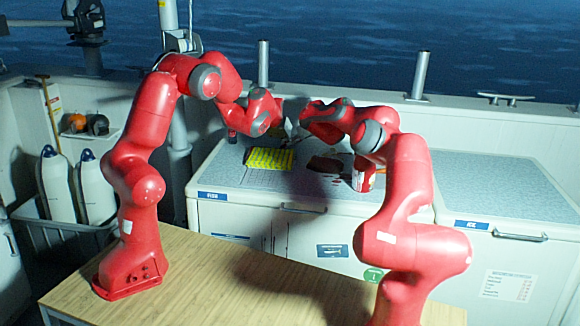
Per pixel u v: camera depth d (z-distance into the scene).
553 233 1.328
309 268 1.331
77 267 1.966
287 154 1.675
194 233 1.474
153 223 1.201
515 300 1.468
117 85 2.059
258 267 1.326
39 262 1.987
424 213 1.374
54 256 1.970
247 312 1.157
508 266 1.411
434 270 0.868
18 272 1.609
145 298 1.190
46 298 1.176
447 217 1.363
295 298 1.212
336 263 1.514
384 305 0.950
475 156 1.789
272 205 1.440
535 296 1.448
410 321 0.943
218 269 1.311
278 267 1.330
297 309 1.174
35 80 2.054
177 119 1.875
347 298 1.220
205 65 1.123
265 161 1.620
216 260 1.349
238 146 1.789
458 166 1.695
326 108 1.367
